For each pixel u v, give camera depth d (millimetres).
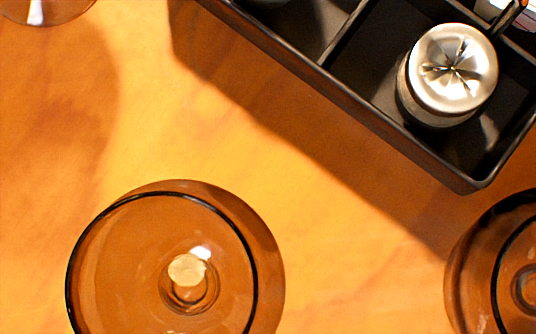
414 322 602
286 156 608
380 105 606
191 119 610
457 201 606
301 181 607
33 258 606
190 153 609
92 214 607
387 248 605
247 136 609
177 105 610
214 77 611
